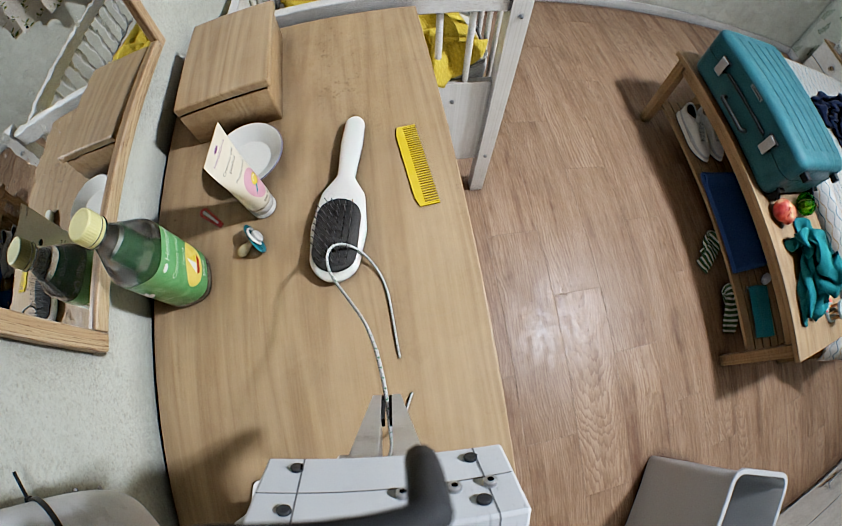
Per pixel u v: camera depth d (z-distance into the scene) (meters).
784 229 0.882
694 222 1.368
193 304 0.430
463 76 0.829
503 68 0.781
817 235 0.744
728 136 0.976
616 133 1.477
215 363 0.411
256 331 0.421
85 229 0.236
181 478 0.372
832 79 1.031
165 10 0.450
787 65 0.804
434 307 0.427
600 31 1.672
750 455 1.097
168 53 0.484
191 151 0.490
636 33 1.687
